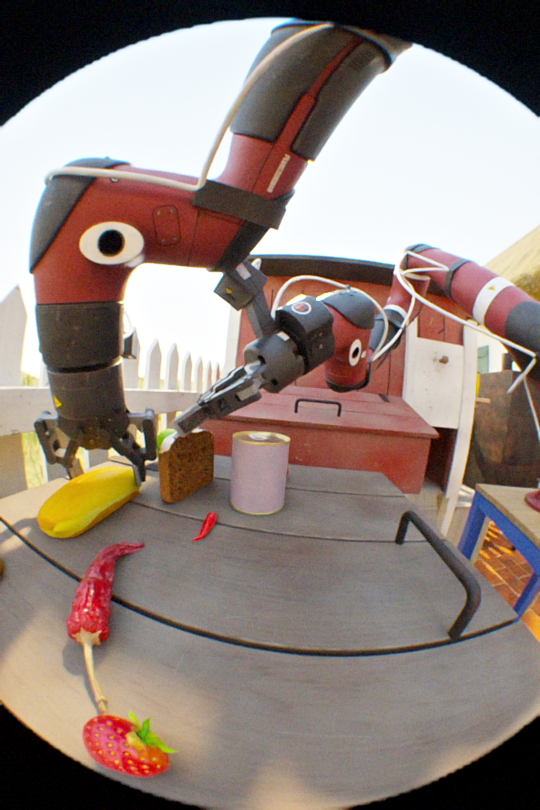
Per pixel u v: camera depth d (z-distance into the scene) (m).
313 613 0.124
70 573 0.117
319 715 0.054
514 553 0.873
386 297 0.793
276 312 0.266
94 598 0.088
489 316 0.294
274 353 0.258
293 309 0.250
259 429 0.603
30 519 0.150
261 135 0.086
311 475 0.415
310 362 0.283
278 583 0.152
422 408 0.791
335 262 0.708
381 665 0.079
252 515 0.257
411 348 0.771
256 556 0.184
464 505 0.841
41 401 0.258
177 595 0.127
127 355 0.262
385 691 0.062
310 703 0.061
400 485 0.569
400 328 0.476
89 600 0.084
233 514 0.255
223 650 0.091
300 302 0.257
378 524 0.247
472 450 1.144
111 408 0.187
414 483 0.564
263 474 0.254
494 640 0.069
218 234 0.145
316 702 0.061
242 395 0.225
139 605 0.110
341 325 0.289
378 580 0.154
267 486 0.257
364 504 0.302
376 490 0.354
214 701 0.059
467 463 1.176
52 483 0.234
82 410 0.164
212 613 0.117
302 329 0.249
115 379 0.184
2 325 0.189
